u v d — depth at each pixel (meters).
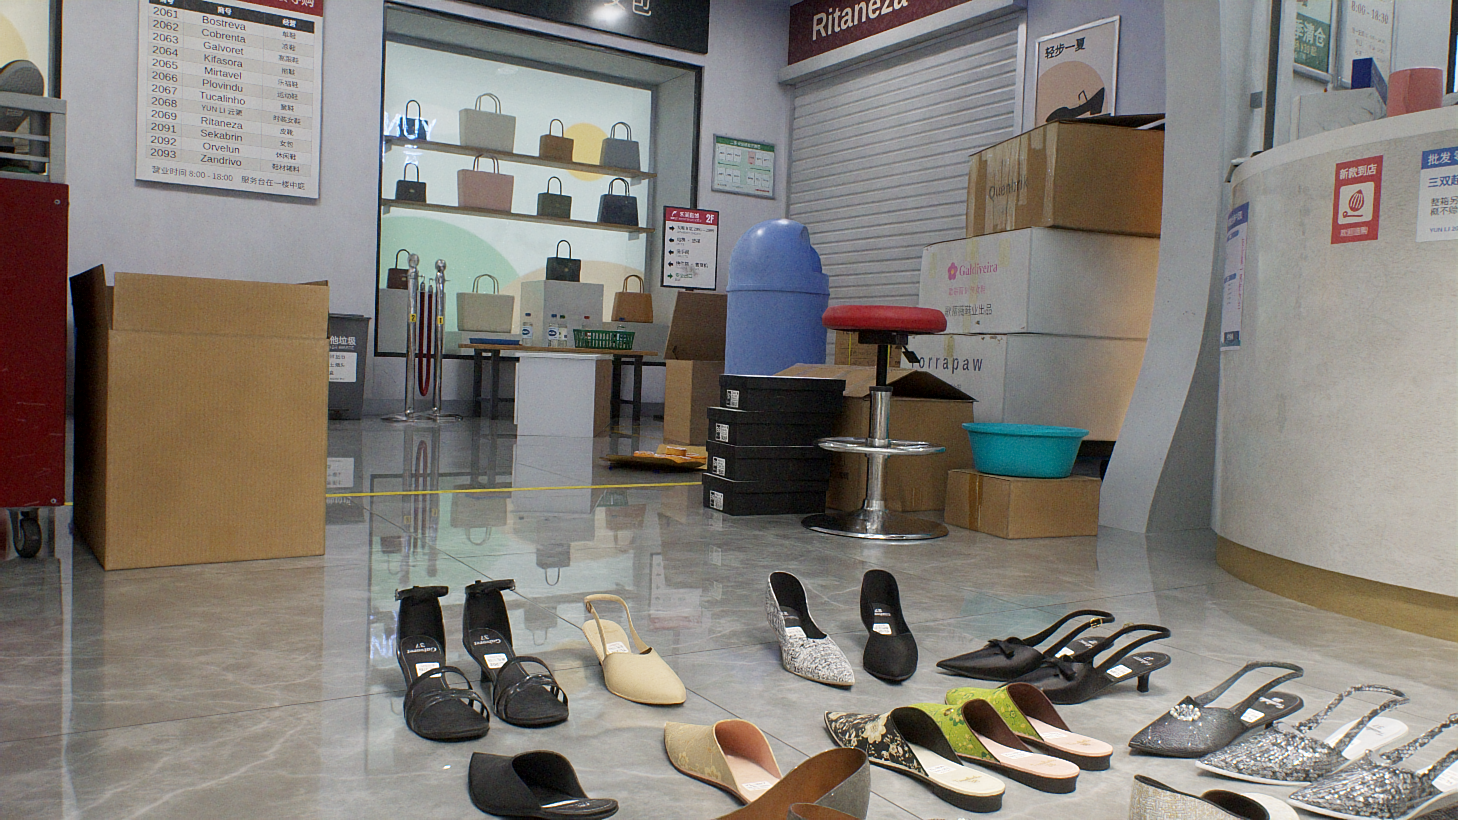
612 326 7.520
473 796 1.007
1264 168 2.212
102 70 5.539
